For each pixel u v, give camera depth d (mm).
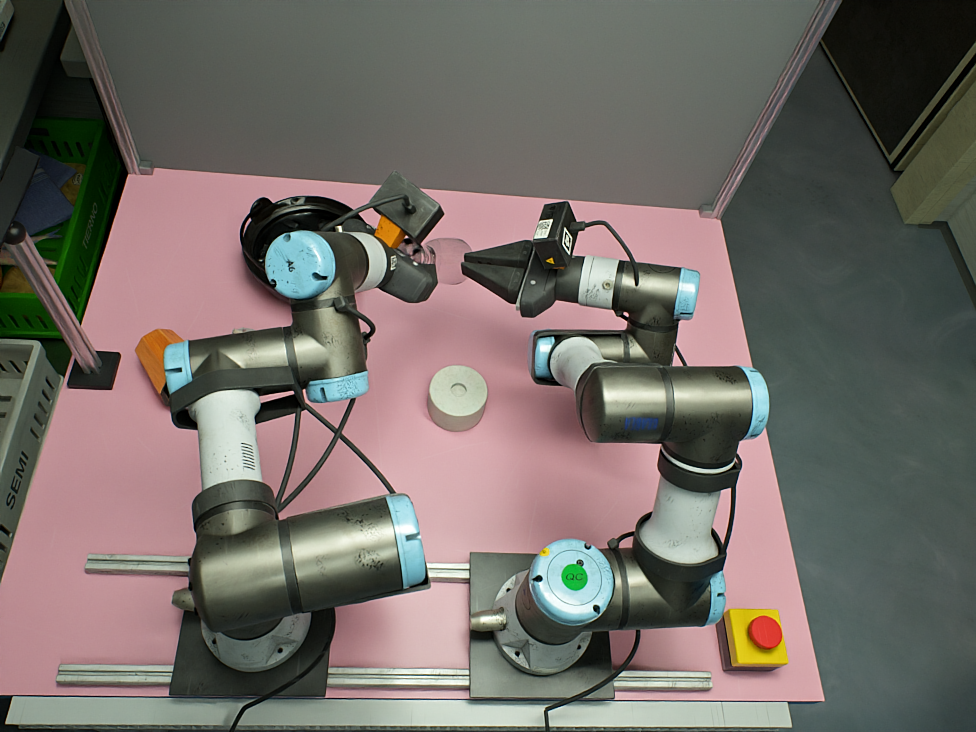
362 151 1325
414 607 1021
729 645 1009
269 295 1245
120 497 1049
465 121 1272
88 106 2111
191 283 1239
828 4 1076
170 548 1022
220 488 624
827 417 2218
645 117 1268
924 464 2176
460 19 1113
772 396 2232
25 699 915
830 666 1852
